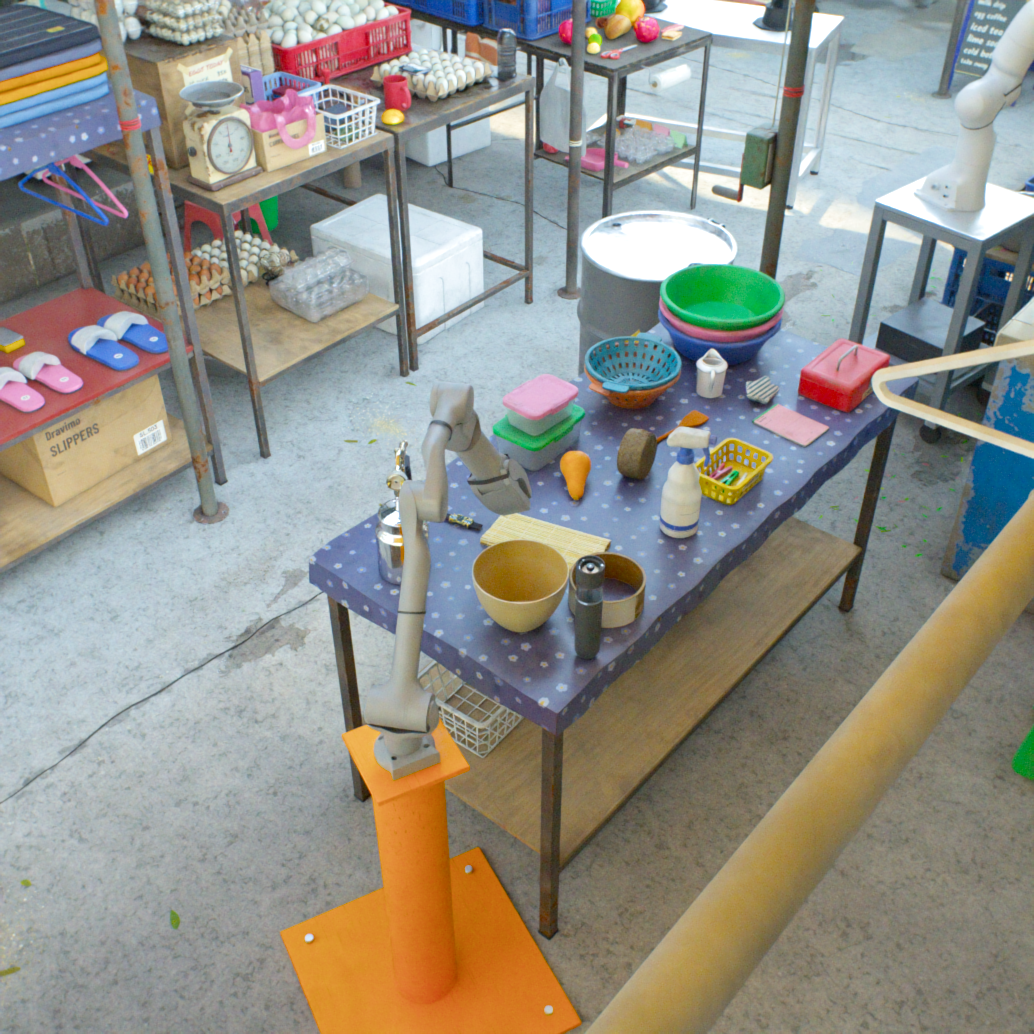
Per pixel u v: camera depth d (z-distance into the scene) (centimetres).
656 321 351.1
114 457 364.7
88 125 301.1
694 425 278.3
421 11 533.0
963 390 432.0
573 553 242.6
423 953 236.0
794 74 294.1
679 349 303.2
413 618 198.7
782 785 293.1
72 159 334.6
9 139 289.6
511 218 546.8
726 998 28.7
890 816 285.7
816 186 573.3
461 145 601.8
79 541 367.4
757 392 285.1
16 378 335.9
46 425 328.5
